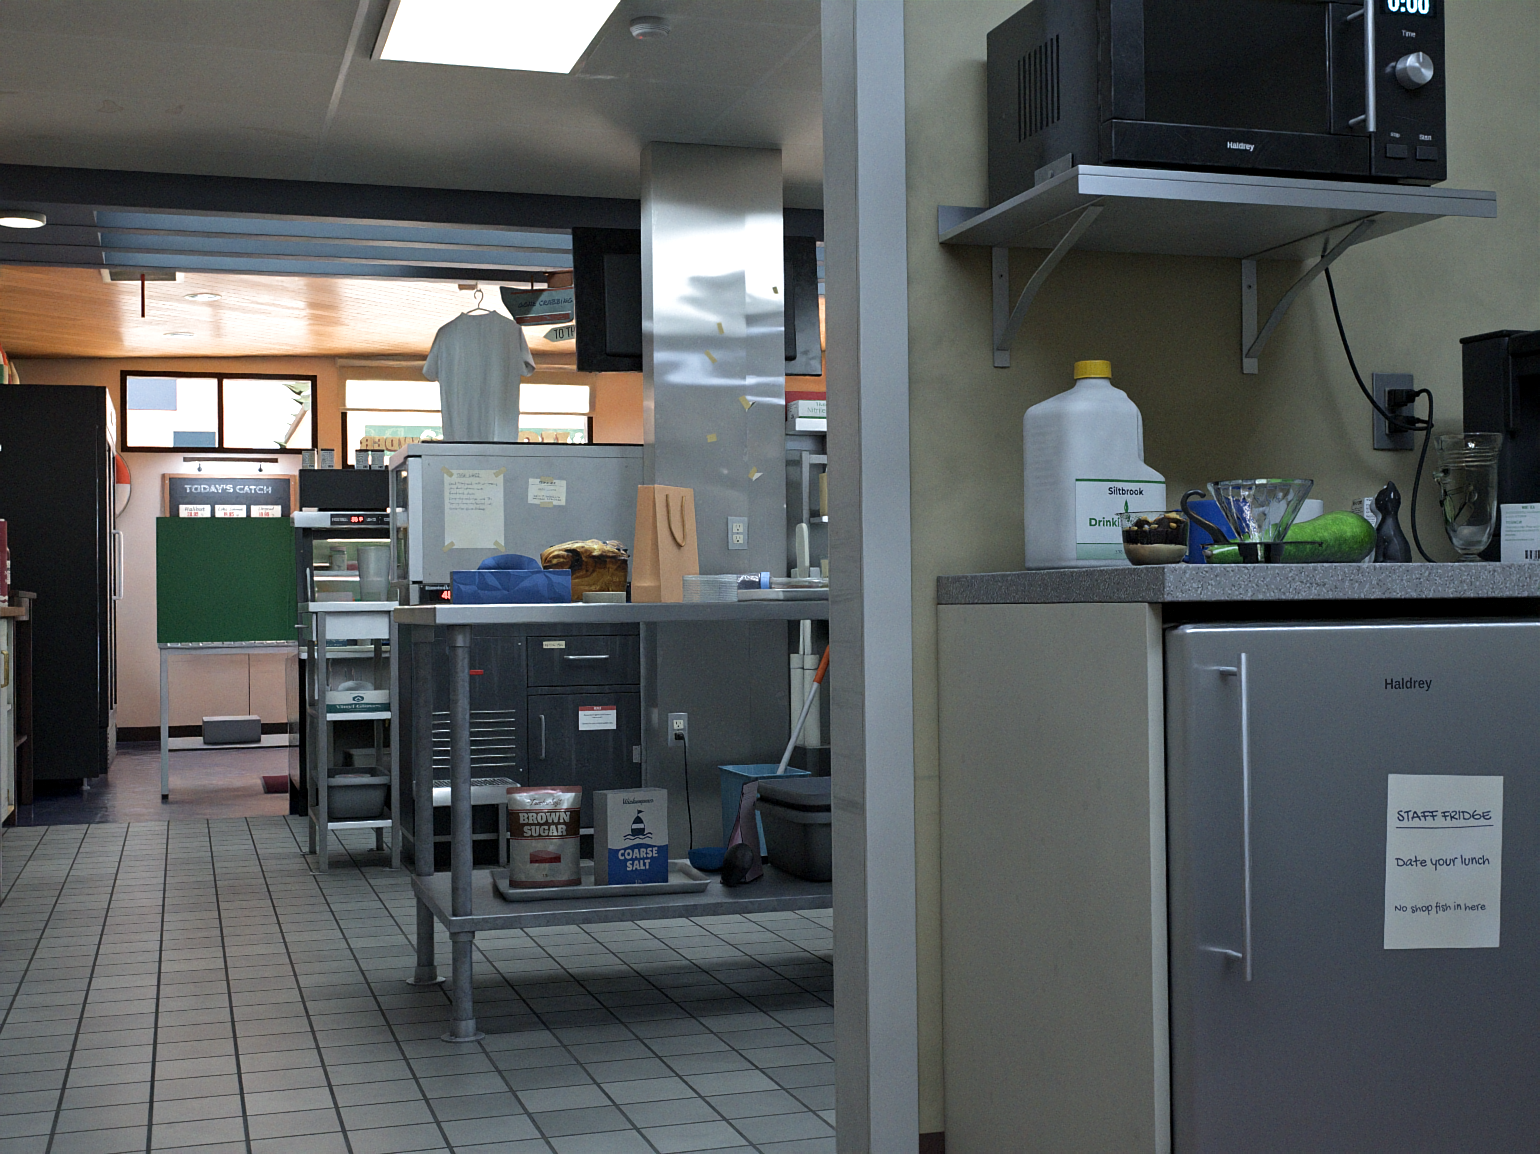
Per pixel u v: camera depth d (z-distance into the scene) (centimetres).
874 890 250.1
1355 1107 201.2
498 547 630.8
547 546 636.0
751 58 538.9
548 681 635.3
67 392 915.5
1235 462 269.2
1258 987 197.8
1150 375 265.3
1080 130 226.9
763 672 640.9
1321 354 273.8
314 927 510.4
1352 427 275.2
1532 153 285.6
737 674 638.1
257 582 882.0
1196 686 196.2
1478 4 283.1
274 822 764.9
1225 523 248.3
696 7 492.4
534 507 634.8
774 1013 395.7
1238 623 201.1
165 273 945.5
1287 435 271.8
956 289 256.5
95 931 508.9
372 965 454.8
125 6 486.7
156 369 1264.8
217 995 421.8
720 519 637.2
